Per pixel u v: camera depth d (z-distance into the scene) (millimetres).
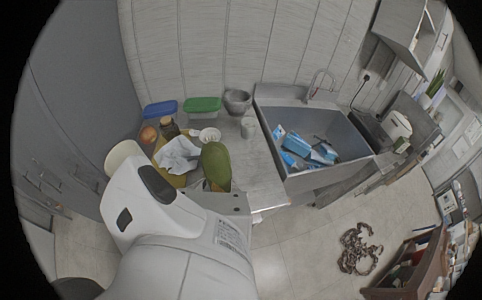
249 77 637
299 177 483
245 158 509
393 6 214
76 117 172
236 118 638
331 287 744
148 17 283
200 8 331
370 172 647
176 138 475
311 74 680
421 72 405
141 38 337
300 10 392
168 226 57
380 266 805
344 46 544
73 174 175
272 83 690
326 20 428
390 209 1277
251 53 539
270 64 600
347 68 666
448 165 1174
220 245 64
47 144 100
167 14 307
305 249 989
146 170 73
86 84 189
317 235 1075
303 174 470
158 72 485
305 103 752
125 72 390
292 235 1066
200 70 546
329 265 888
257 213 422
